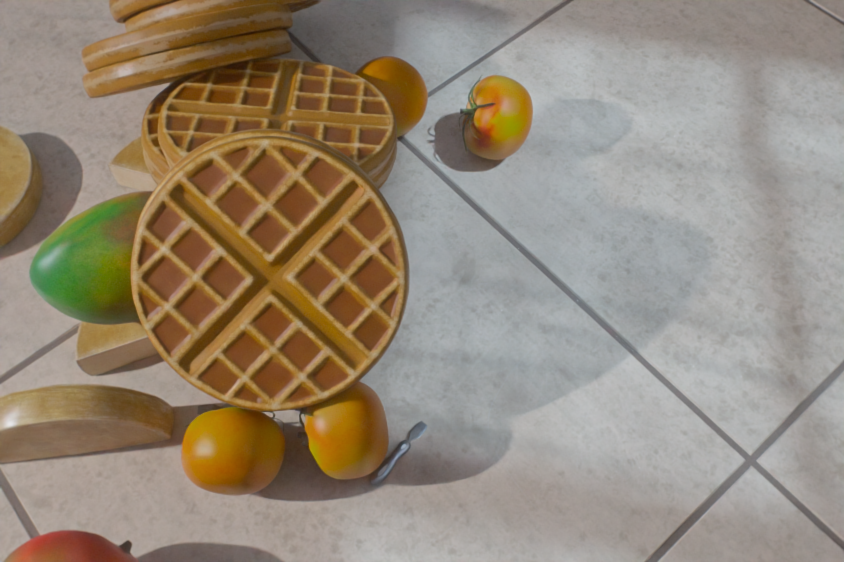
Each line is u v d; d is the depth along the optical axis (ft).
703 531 1.752
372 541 1.757
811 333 1.979
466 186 2.222
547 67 2.435
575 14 2.543
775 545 1.734
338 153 1.645
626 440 1.856
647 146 2.277
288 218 1.591
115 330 1.919
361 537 1.761
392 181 2.236
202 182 1.575
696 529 1.754
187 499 1.811
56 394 1.696
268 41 2.033
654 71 2.417
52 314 2.053
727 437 1.859
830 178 2.208
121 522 1.789
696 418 1.878
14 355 1.998
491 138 2.103
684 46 2.465
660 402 1.900
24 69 2.478
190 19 1.885
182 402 1.926
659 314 2.014
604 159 2.258
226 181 1.573
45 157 2.306
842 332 1.979
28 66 2.484
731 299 2.031
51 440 1.763
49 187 2.252
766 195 2.185
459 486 1.812
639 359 1.960
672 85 2.388
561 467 1.828
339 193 1.589
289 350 1.636
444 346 1.984
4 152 2.197
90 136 2.340
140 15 2.059
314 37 2.519
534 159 2.263
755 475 1.809
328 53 2.484
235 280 1.608
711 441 1.850
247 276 1.603
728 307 2.020
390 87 2.128
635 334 1.989
